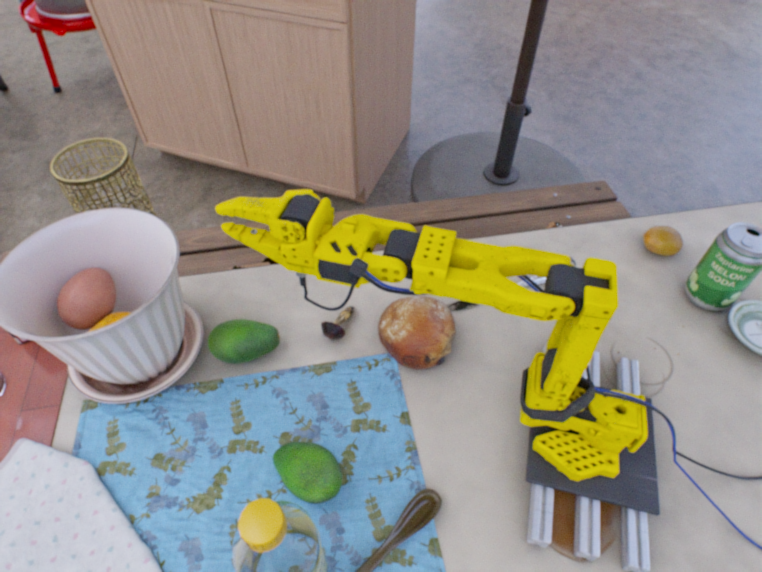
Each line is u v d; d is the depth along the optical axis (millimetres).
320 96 1570
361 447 596
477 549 528
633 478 548
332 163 1751
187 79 1708
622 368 643
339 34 1401
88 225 606
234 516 547
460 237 1222
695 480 574
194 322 677
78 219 600
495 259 421
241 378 654
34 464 572
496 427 614
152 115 1893
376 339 695
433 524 543
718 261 667
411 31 1893
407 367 667
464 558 523
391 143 2045
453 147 2014
